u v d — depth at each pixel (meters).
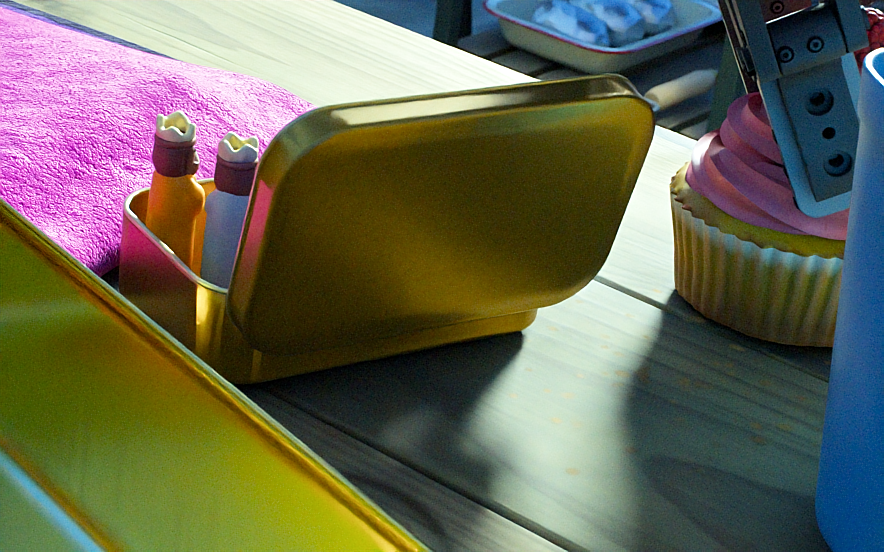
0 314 0.387
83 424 0.368
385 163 0.395
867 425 0.378
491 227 0.426
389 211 0.405
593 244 0.449
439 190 0.409
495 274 0.438
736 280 0.477
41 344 0.376
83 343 0.363
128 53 0.567
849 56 0.443
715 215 0.477
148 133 0.504
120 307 0.351
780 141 0.451
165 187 0.446
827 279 0.471
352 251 0.408
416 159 0.399
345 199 0.396
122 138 0.497
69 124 0.493
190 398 0.336
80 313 0.362
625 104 0.423
